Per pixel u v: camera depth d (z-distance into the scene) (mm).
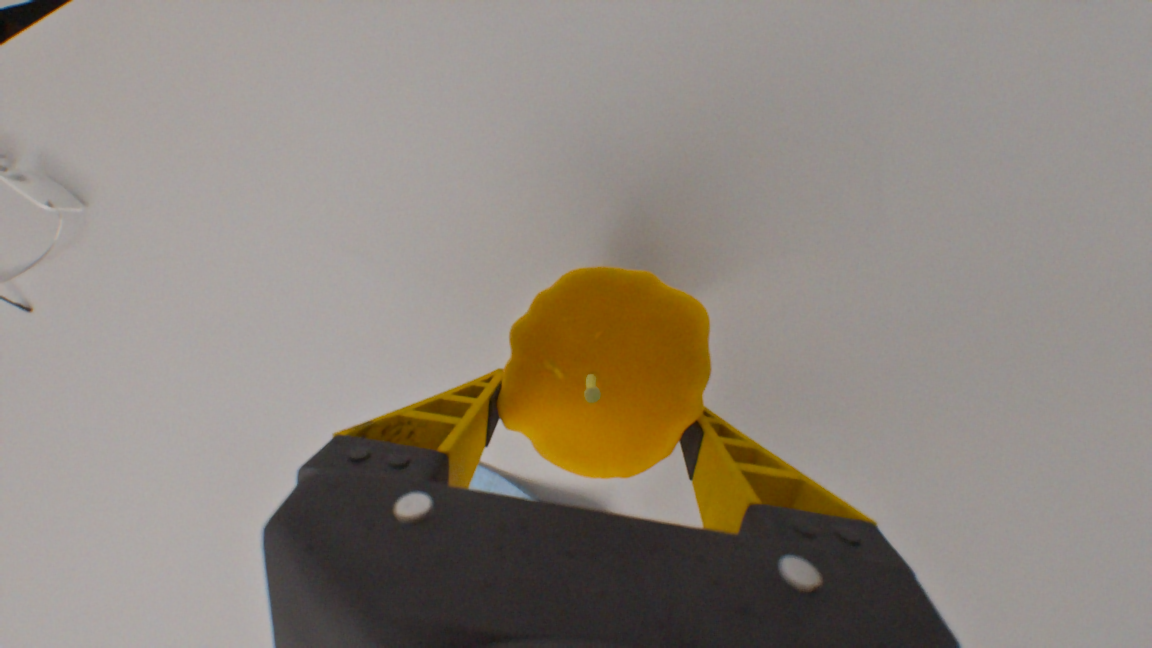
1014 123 212
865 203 226
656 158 240
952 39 212
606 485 266
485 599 53
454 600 53
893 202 224
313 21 262
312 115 269
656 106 237
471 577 56
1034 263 217
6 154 308
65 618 350
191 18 274
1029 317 220
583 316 128
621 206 246
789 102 226
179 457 314
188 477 315
